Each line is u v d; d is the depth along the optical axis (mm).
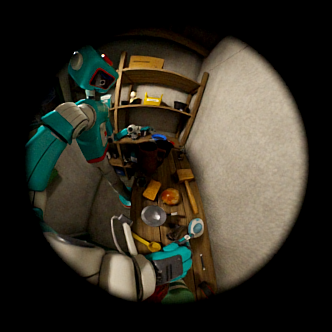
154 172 430
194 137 531
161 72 153
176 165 526
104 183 843
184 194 358
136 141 638
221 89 115
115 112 336
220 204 197
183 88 379
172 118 737
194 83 221
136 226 165
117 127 456
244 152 118
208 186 327
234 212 102
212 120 292
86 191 384
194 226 183
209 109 288
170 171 469
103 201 598
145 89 386
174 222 222
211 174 322
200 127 435
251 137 76
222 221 133
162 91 439
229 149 202
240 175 133
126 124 661
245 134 101
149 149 390
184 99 527
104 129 195
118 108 319
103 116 131
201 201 331
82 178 349
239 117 104
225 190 198
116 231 347
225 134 216
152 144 360
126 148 976
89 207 333
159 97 502
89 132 101
